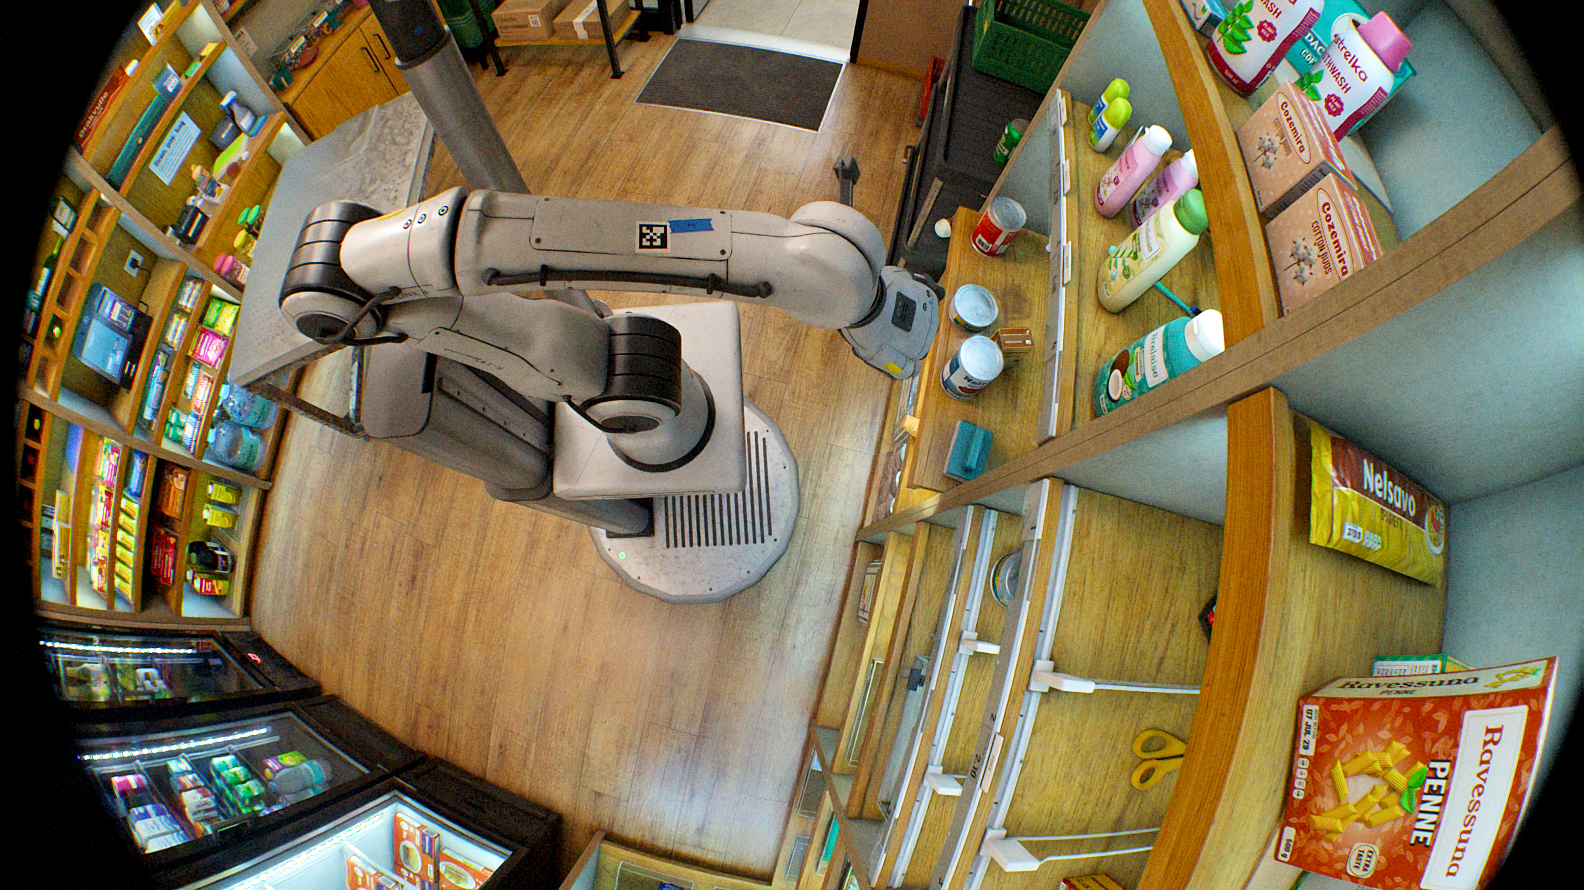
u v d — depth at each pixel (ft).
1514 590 0.502
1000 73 3.838
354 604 4.961
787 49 7.551
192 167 2.475
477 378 1.765
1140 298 2.031
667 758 5.063
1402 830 0.308
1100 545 1.758
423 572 5.208
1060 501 1.740
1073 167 2.124
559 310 1.594
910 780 2.136
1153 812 1.522
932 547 3.336
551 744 4.941
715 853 4.822
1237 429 0.893
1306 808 0.570
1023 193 3.170
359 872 2.273
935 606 3.250
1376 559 0.732
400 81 5.284
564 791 4.813
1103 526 1.775
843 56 7.600
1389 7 0.735
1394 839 0.315
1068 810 1.516
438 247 0.926
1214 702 0.741
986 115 3.773
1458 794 0.218
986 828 1.465
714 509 4.910
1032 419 3.149
